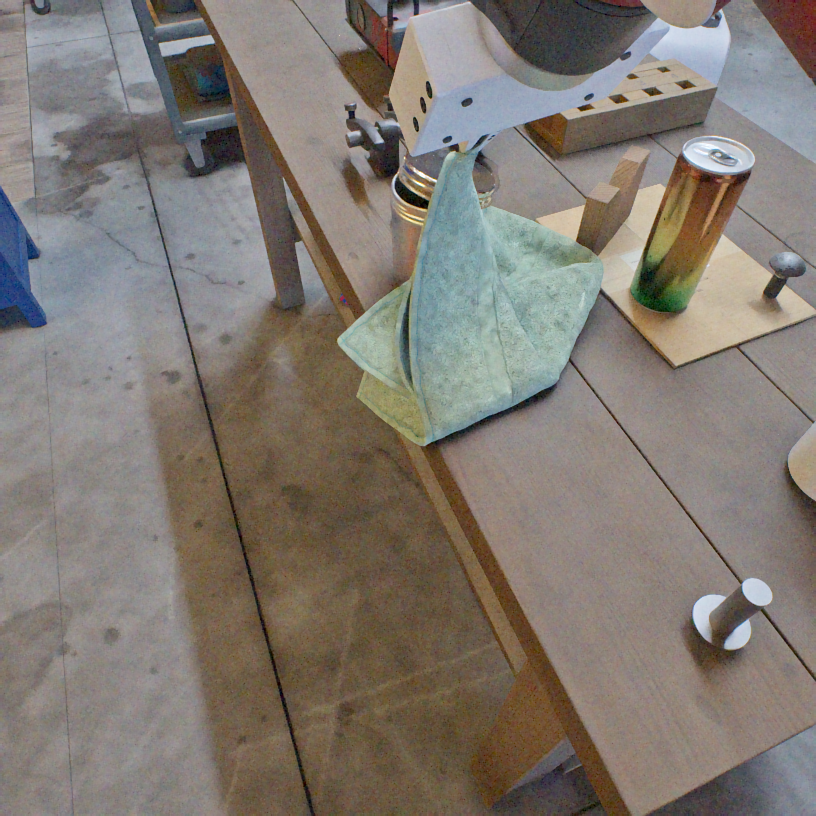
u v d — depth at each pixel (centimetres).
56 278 183.6
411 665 115.4
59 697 112.1
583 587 41.8
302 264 187.3
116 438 147.6
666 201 50.5
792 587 41.8
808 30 18.0
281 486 139.3
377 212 68.3
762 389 52.5
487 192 52.0
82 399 155.0
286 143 77.4
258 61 91.8
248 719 109.8
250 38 96.8
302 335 168.7
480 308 51.5
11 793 102.9
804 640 39.6
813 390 52.4
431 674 114.4
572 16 24.8
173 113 195.2
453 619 120.7
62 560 128.5
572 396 52.1
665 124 78.2
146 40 177.8
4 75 266.0
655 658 38.9
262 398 155.1
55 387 157.5
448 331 50.7
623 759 35.5
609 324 57.4
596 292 56.2
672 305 56.2
